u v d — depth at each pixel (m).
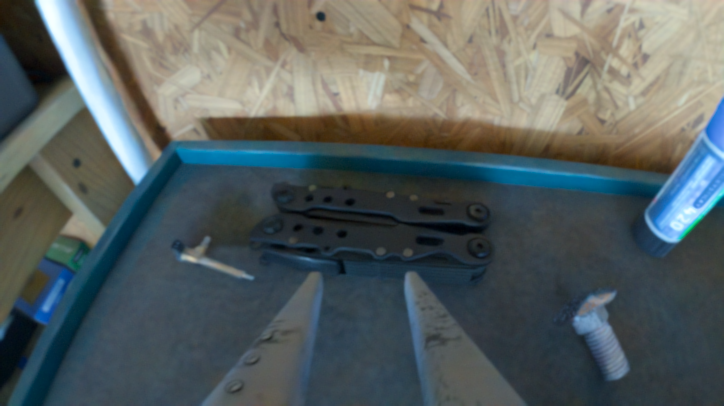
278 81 0.209
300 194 0.156
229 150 0.203
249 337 0.134
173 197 0.198
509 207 0.169
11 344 0.428
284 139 0.250
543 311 0.128
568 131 0.192
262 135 0.251
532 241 0.153
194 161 0.217
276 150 0.197
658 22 0.123
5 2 0.167
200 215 0.185
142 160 0.237
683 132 0.164
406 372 0.119
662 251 0.131
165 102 0.239
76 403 0.110
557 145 0.203
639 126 0.173
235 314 0.142
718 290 0.115
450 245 0.130
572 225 0.156
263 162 0.205
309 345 0.083
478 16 0.152
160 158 0.206
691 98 0.146
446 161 0.177
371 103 0.211
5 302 0.176
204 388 0.118
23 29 0.190
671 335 0.108
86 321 0.140
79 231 0.541
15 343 0.437
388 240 0.135
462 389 0.060
